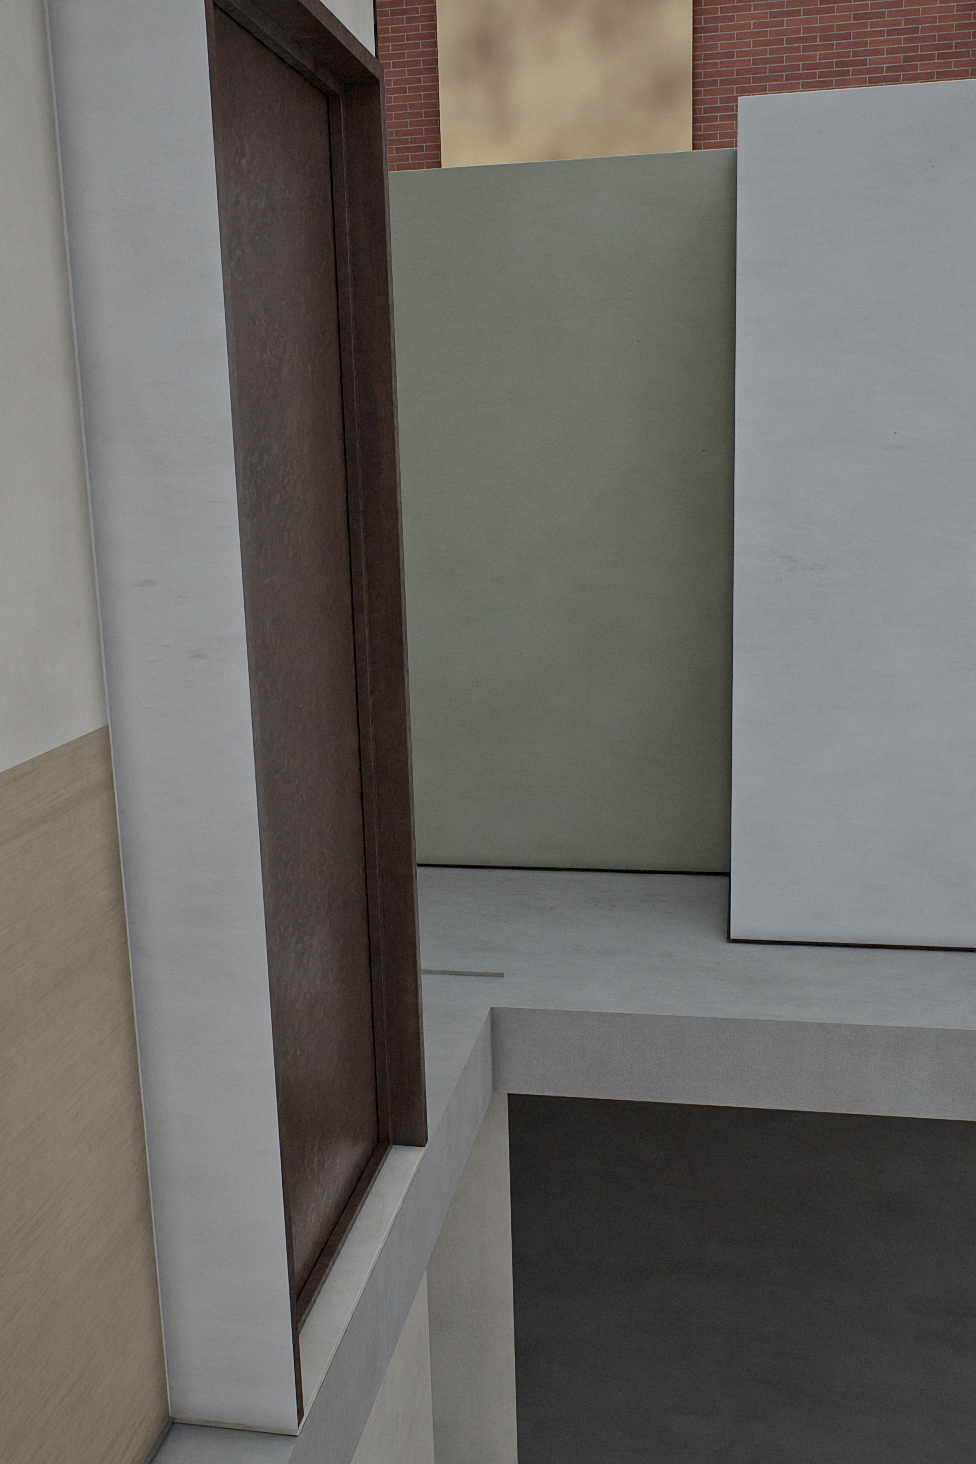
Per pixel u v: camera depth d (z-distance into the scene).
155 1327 1.969
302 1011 2.269
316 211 2.299
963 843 3.711
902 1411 6.538
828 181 3.428
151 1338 1.956
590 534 4.339
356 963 2.587
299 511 2.228
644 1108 9.588
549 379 4.262
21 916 1.590
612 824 4.526
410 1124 2.766
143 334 1.684
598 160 4.100
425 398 4.345
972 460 3.502
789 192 3.450
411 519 4.436
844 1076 3.358
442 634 4.497
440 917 4.169
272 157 2.084
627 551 4.328
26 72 1.582
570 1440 6.413
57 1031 1.677
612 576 4.354
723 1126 9.304
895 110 3.366
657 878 4.479
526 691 4.485
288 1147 2.206
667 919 4.092
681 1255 7.844
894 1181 8.555
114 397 1.708
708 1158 8.895
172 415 1.699
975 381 3.462
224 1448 1.968
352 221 2.412
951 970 3.639
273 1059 1.863
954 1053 3.295
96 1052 1.779
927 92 3.345
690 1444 6.364
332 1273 2.352
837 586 3.630
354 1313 2.271
